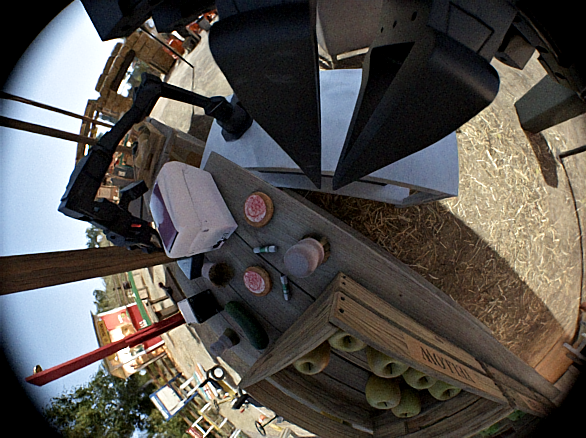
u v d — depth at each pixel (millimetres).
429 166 287
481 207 510
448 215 624
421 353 87
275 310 276
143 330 941
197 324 1648
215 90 1480
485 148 456
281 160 451
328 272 236
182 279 436
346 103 367
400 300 188
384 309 159
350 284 187
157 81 150
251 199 277
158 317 1405
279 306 272
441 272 633
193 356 1984
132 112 130
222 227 258
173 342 2508
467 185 554
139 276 3537
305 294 252
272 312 279
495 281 425
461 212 582
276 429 1174
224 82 1412
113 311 2397
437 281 640
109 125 1321
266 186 280
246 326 258
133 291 2724
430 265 669
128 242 147
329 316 114
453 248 605
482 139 458
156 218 200
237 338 324
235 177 312
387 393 120
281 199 268
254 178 291
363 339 96
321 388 222
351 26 369
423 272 686
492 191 460
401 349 89
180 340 2168
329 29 400
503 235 417
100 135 23295
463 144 539
